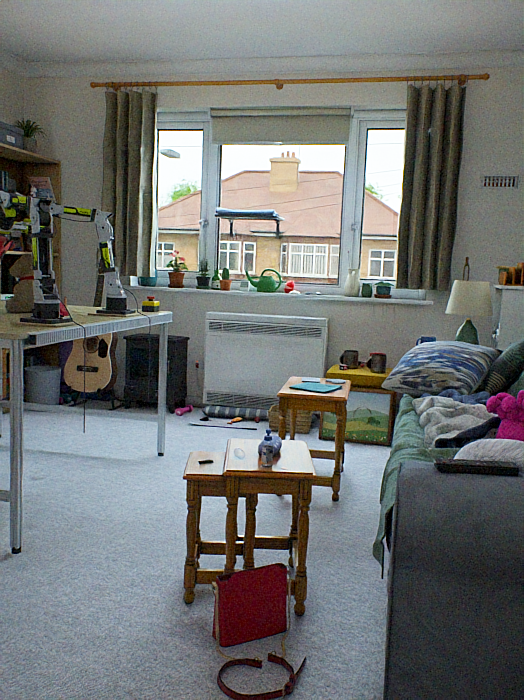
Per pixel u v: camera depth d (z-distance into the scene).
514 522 1.421
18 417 2.336
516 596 1.481
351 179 4.664
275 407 4.454
